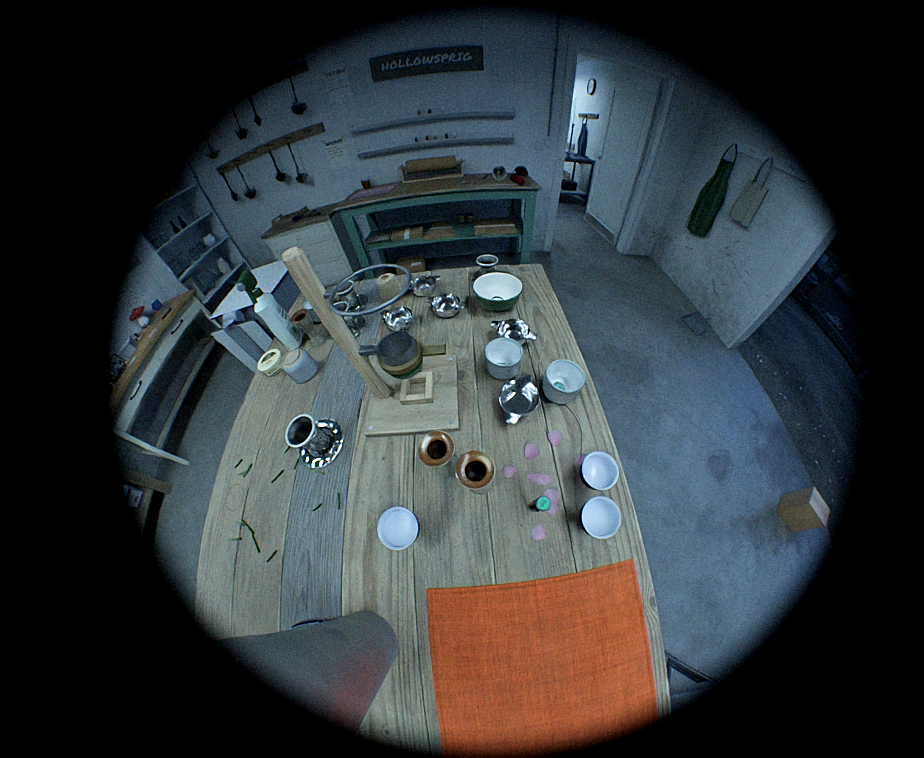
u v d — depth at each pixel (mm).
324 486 425
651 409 1495
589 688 224
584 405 528
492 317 693
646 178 1925
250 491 403
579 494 421
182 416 1448
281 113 1088
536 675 246
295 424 426
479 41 957
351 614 288
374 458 463
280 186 1607
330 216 1693
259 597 283
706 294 1987
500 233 1991
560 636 282
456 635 288
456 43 958
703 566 920
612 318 2006
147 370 937
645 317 2027
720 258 1720
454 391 533
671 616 802
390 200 1577
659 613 823
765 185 1046
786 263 1103
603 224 2895
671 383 1611
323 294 290
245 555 325
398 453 471
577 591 324
